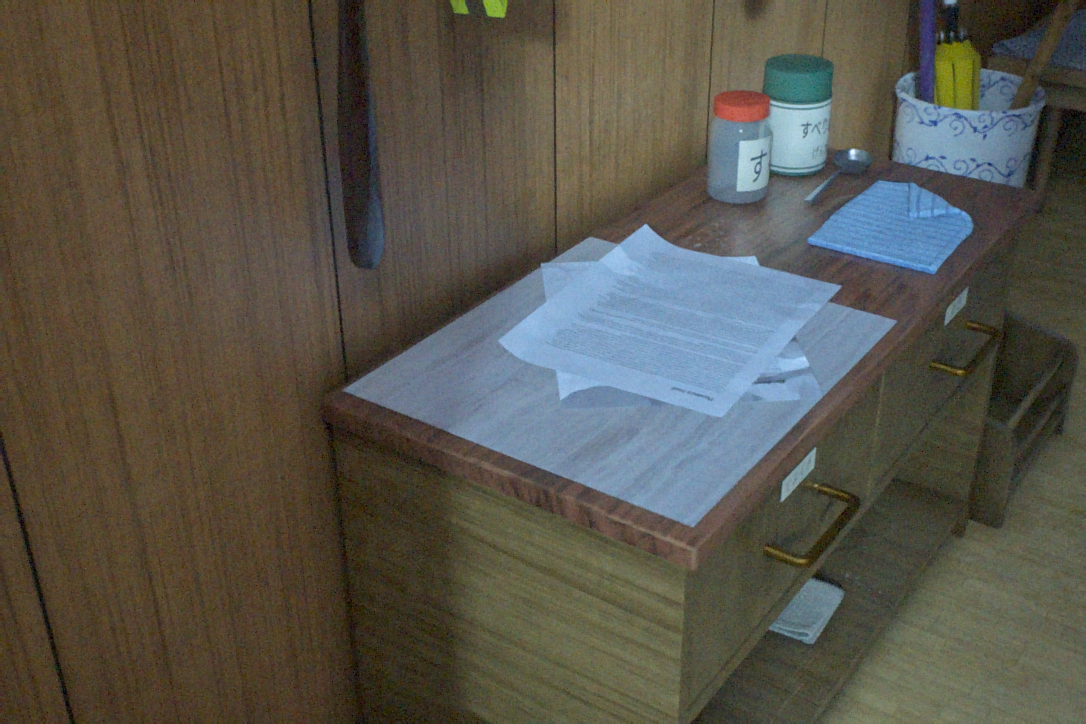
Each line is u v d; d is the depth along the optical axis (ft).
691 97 4.999
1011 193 4.810
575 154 4.431
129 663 3.351
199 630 3.536
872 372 3.730
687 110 5.001
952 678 4.816
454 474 3.456
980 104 6.704
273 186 3.304
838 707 4.694
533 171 4.251
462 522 3.519
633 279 4.194
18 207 2.716
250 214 3.265
